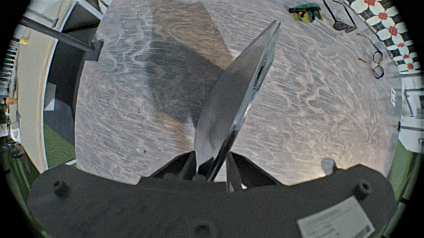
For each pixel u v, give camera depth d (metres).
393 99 0.245
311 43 0.246
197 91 0.259
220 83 0.139
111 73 0.257
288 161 0.268
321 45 0.245
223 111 0.092
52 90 0.751
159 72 0.257
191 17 0.246
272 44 0.061
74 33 0.748
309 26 0.241
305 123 0.261
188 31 0.249
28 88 0.315
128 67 0.256
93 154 0.274
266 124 0.262
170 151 0.269
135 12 0.244
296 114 0.260
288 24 0.243
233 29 0.248
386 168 0.273
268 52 0.062
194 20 0.247
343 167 0.270
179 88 0.259
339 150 0.265
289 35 0.246
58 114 0.815
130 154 0.271
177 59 0.254
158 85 0.259
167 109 0.262
